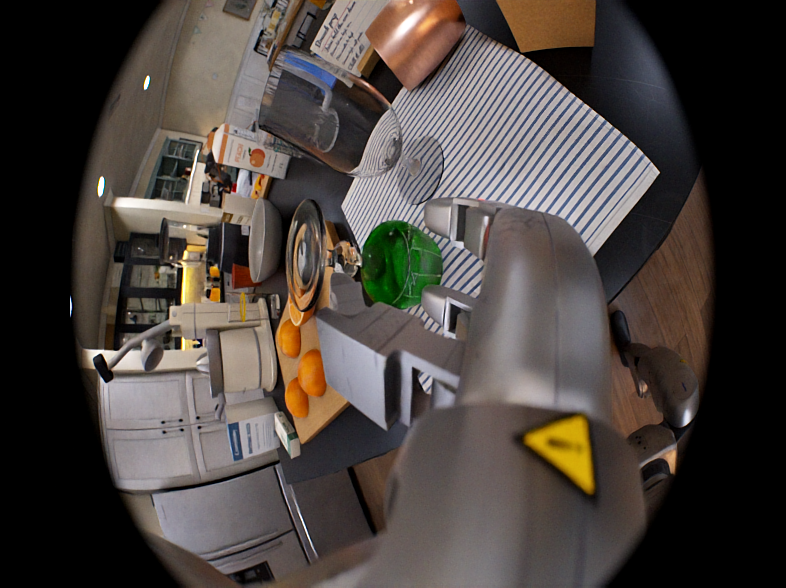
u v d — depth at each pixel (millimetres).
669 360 222
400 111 286
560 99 150
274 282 630
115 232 1341
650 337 543
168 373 1260
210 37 2260
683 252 415
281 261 588
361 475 1778
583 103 134
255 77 3342
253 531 1052
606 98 119
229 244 720
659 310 516
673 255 460
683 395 142
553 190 163
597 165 134
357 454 345
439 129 244
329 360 80
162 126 2651
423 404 75
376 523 1645
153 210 1644
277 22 1519
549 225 61
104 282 1190
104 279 1189
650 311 550
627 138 110
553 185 163
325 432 419
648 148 97
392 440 290
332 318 77
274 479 1379
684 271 413
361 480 1780
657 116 82
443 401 57
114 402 741
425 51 198
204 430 1289
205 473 1125
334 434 395
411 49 195
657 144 89
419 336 69
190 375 1406
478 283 213
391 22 181
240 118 3728
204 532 802
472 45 208
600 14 97
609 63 108
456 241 143
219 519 938
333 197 400
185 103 2747
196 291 2251
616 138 118
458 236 145
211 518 901
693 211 348
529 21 128
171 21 1282
